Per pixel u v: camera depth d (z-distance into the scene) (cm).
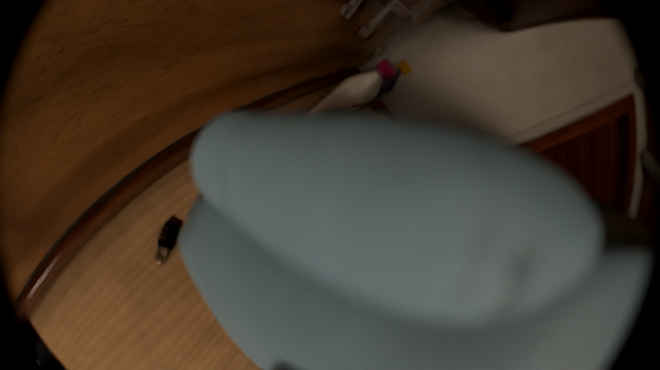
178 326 19.5
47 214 5.3
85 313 9.8
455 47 46.6
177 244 24.1
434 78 57.5
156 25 6.4
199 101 18.3
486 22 35.0
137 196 21.3
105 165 11.2
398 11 23.1
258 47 17.3
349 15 15.8
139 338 14.6
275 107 41.8
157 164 21.2
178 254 23.7
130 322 14.7
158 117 14.3
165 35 7.6
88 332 8.7
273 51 20.2
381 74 34.2
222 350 22.0
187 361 17.7
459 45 45.4
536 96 37.6
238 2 9.6
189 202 27.1
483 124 56.0
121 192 16.9
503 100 46.7
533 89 37.2
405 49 56.5
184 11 7.1
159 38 7.4
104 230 16.5
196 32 9.6
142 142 14.8
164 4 5.5
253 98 29.5
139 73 8.3
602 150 26.3
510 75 40.4
